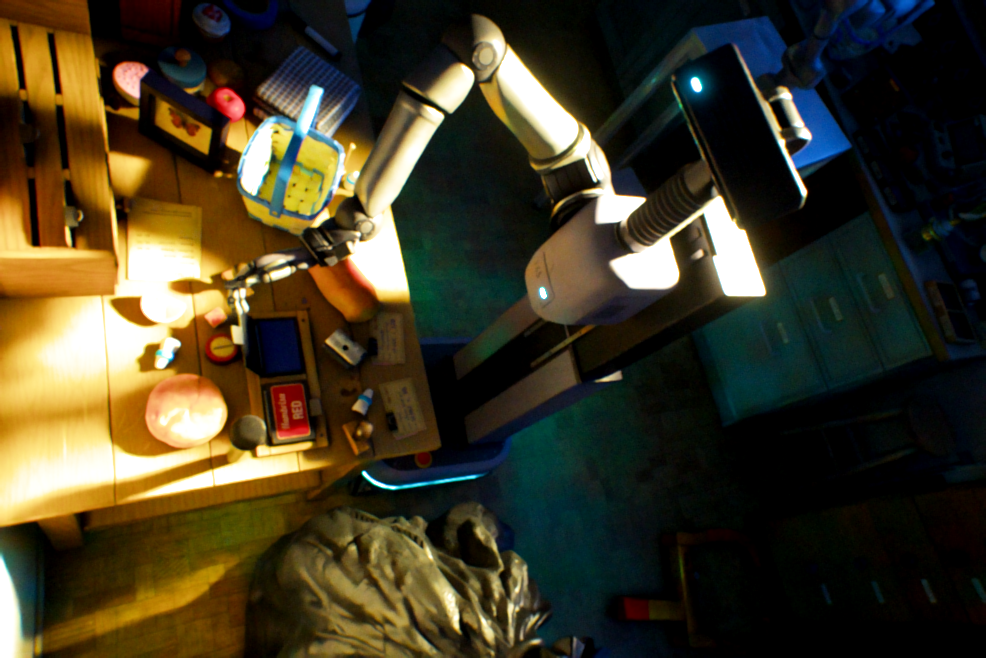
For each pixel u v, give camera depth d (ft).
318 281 4.145
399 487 5.968
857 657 8.279
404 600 3.475
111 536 5.375
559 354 4.729
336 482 5.383
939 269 6.777
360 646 3.773
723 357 8.517
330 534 4.072
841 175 9.016
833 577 7.236
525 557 6.835
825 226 9.250
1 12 3.518
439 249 7.749
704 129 2.701
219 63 4.465
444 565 3.903
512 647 3.212
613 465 7.724
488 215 8.261
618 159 8.748
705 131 2.699
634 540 7.482
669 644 7.206
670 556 7.505
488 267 7.968
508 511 6.934
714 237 3.572
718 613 7.624
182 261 3.897
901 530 6.590
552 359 4.809
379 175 3.215
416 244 7.633
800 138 2.640
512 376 5.318
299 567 4.067
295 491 5.581
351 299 4.088
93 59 3.662
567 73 9.901
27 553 4.439
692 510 7.990
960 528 6.158
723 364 8.524
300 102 4.420
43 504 3.214
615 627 6.999
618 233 3.453
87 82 3.599
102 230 3.353
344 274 4.118
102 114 3.731
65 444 3.334
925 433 7.682
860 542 6.950
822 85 7.159
